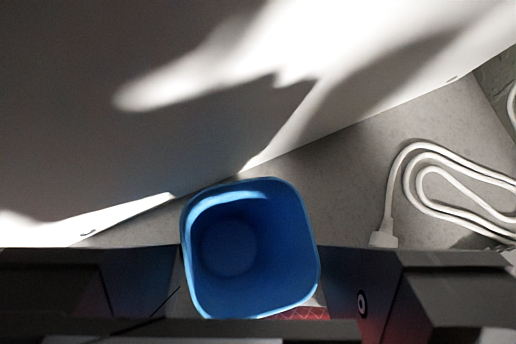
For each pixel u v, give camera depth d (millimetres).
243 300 167
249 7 65
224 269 235
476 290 66
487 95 346
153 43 62
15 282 67
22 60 51
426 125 302
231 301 168
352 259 104
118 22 53
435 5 108
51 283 67
